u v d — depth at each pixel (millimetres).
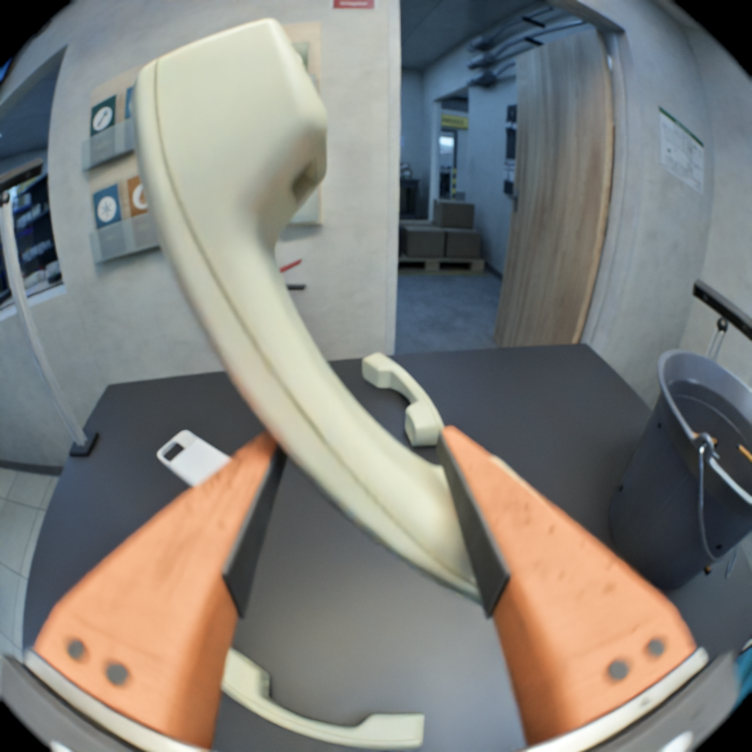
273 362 72
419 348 2270
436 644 291
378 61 574
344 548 395
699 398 356
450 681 251
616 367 1303
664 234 918
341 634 303
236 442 537
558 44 761
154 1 229
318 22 467
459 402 621
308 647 287
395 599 339
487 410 602
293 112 53
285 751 173
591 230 1110
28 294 922
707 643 158
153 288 855
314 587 350
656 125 624
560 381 674
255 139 54
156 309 895
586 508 420
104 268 775
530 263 1708
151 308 889
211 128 51
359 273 940
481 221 3623
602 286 1153
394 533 82
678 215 860
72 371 946
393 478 83
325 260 904
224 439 541
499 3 1303
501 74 2226
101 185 617
